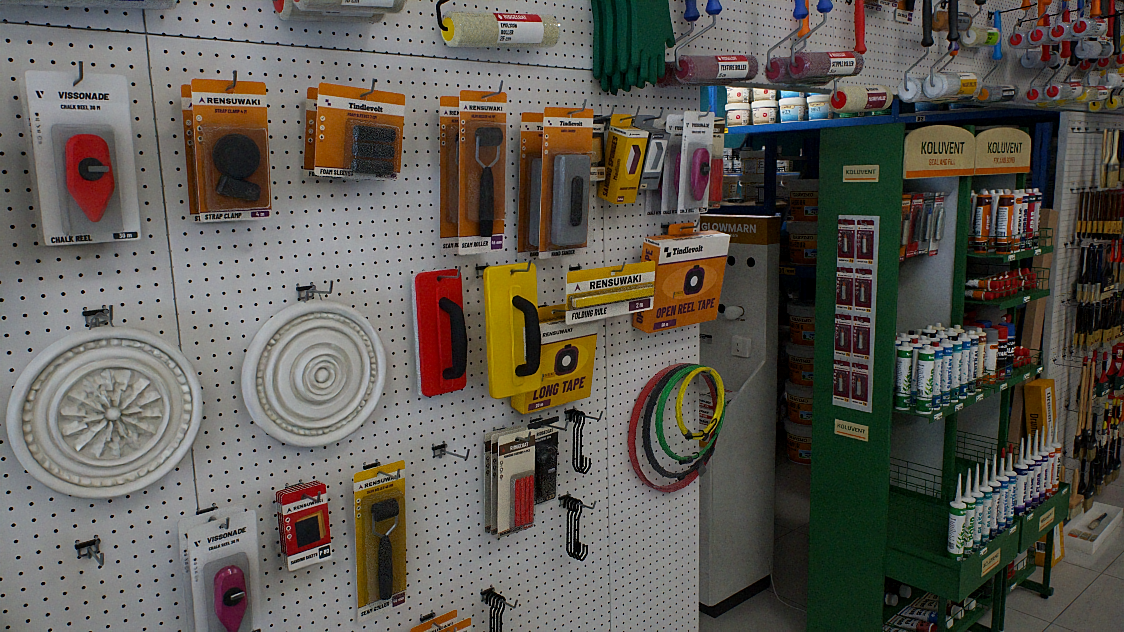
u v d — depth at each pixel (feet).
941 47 9.249
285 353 4.512
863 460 9.494
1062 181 12.138
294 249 4.604
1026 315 12.172
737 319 11.363
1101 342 13.080
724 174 24.938
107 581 4.165
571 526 6.133
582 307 5.566
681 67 6.010
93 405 3.896
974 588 9.165
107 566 4.157
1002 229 9.905
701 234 6.524
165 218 4.165
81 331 3.880
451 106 5.035
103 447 3.944
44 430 3.809
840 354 9.488
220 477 4.480
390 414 5.131
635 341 6.516
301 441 4.622
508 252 5.589
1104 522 13.669
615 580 6.688
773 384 11.287
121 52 3.933
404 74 4.925
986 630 10.356
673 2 6.356
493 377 5.194
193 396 4.225
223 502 4.507
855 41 8.088
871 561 9.591
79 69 3.532
